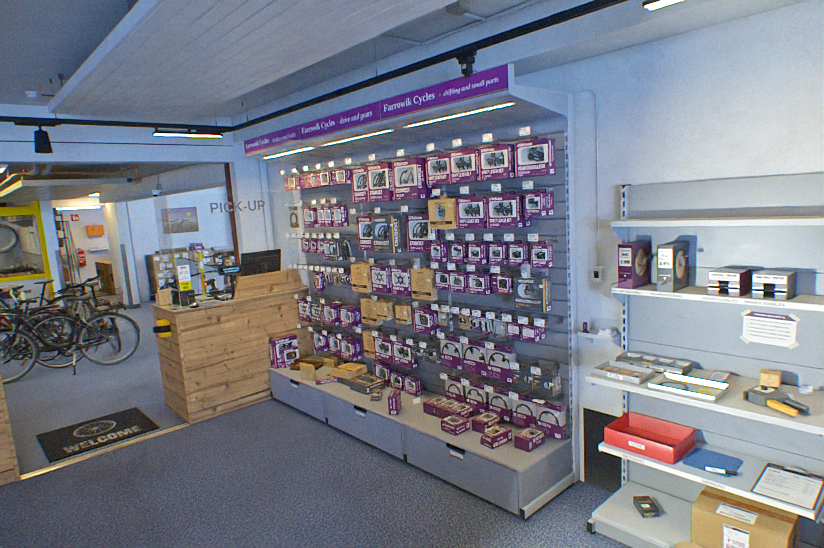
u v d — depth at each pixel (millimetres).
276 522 3134
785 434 2456
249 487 3552
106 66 2627
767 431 2511
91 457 4152
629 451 2705
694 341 2701
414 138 3749
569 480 3283
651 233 2783
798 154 2292
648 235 2796
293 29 2269
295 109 3733
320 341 5097
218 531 3080
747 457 2568
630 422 2980
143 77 2894
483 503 3194
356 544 2884
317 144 4113
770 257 2398
